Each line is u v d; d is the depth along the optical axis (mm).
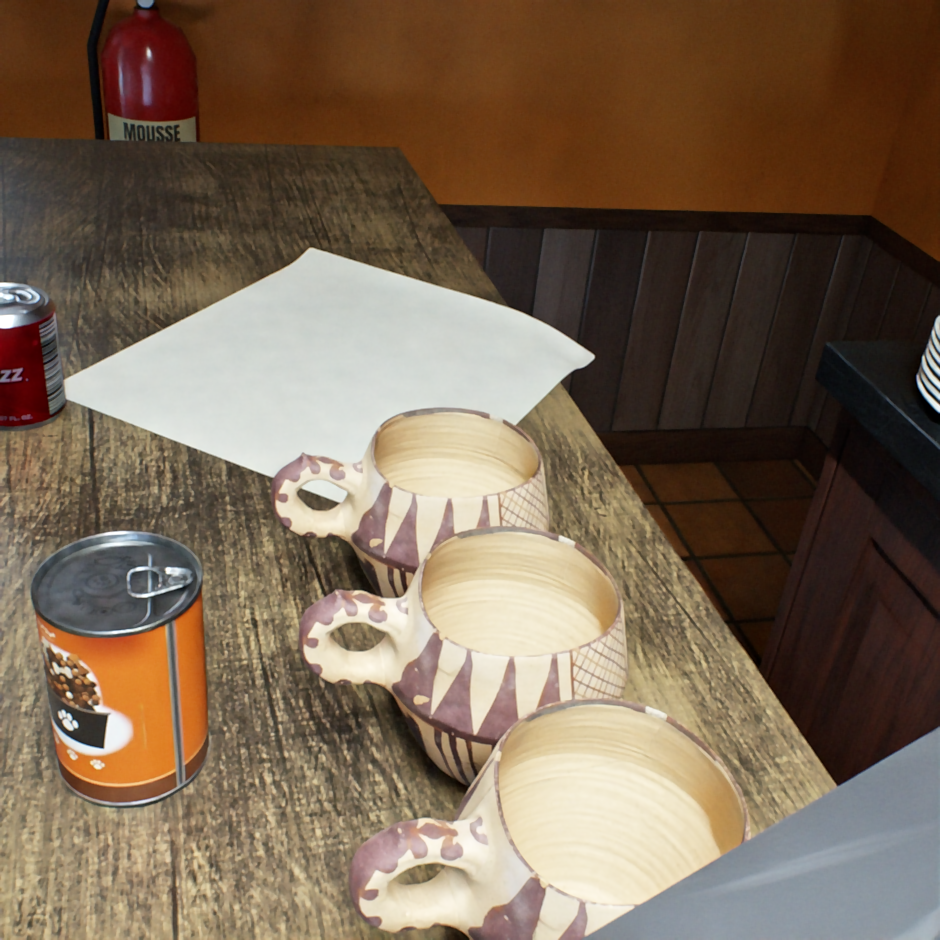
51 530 700
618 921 125
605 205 2185
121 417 825
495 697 478
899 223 2240
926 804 141
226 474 776
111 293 1010
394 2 1888
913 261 2192
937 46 2105
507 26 1953
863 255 2365
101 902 480
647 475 2522
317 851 514
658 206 2212
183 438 809
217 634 634
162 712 502
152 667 485
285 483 590
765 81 2120
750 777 583
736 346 2441
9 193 1200
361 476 599
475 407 897
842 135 2220
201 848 509
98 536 521
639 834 488
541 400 920
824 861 132
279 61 1897
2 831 505
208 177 1315
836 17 2082
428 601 571
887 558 1004
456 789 555
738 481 2543
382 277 1098
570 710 458
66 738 508
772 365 2492
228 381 890
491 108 2026
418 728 511
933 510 906
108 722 493
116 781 514
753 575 2231
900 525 970
